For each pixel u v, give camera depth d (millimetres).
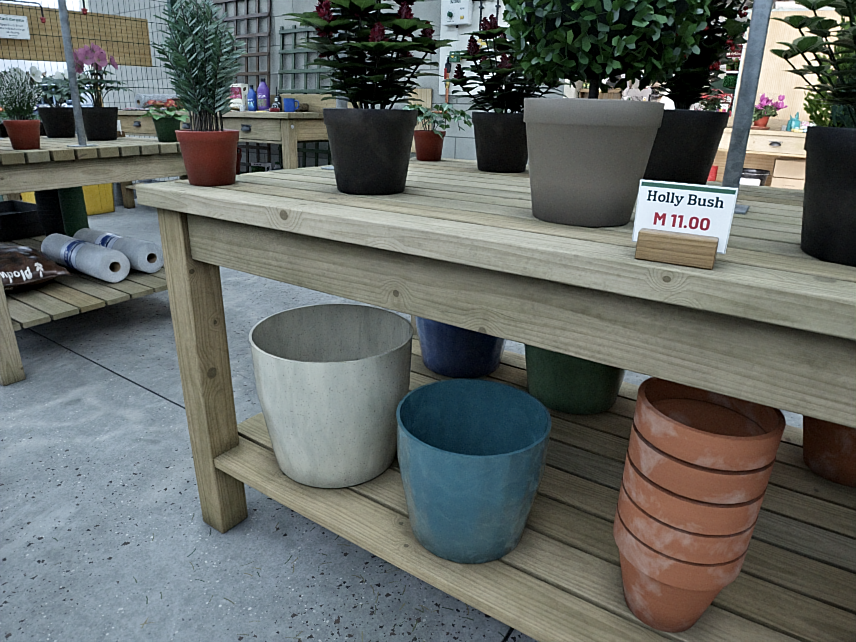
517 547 896
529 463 794
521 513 840
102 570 1057
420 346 1524
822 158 527
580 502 1004
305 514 976
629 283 526
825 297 439
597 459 1132
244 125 3712
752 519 652
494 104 1239
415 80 4004
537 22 628
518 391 948
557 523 951
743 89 786
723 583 676
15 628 922
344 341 1201
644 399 681
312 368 902
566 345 616
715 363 533
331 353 1206
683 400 760
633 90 10453
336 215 708
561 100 621
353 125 820
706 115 982
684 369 551
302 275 819
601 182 647
